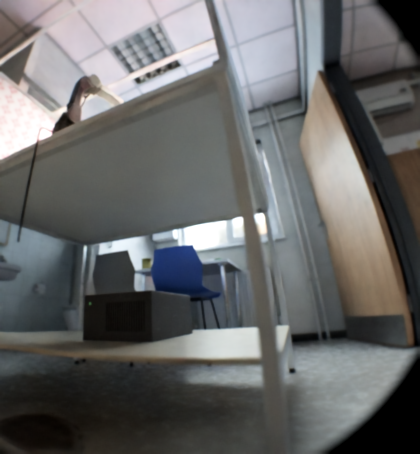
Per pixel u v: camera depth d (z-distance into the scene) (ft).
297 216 8.914
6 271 8.294
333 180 6.673
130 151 3.182
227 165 3.559
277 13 7.253
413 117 8.027
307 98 9.319
